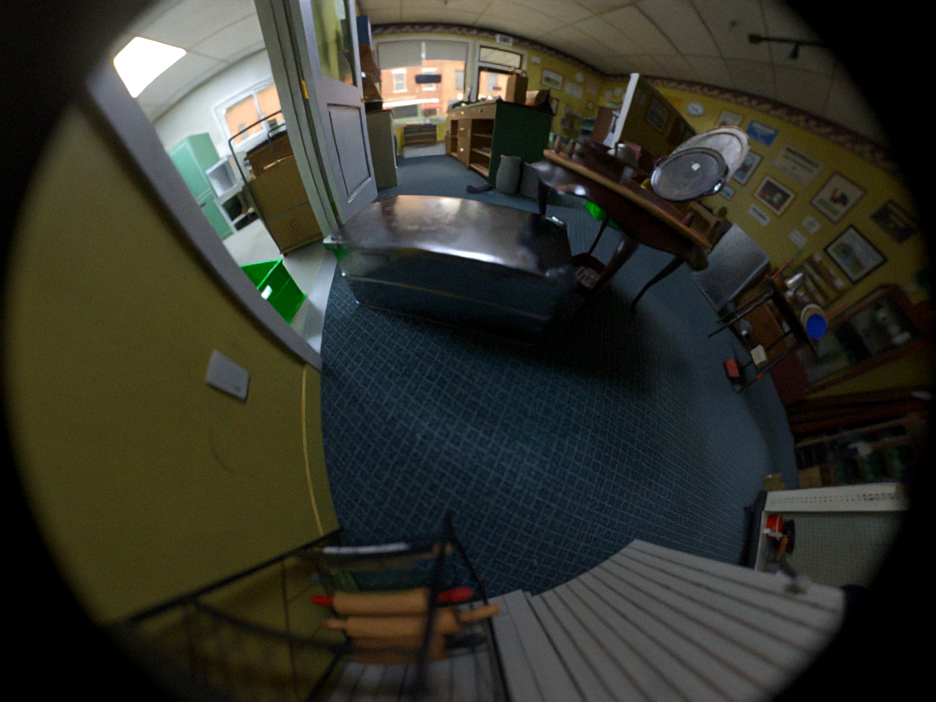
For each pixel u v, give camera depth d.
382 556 0.209
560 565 0.366
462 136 1.827
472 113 1.335
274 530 0.188
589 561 0.359
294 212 0.878
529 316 0.622
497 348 0.764
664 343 0.832
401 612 0.147
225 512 0.107
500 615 0.223
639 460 0.543
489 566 0.381
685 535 0.308
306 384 0.552
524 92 0.817
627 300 0.966
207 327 0.188
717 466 0.446
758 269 0.507
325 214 0.900
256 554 0.109
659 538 0.344
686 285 1.221
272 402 0.372
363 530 0.414
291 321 0.783
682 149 0.270
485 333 0.778
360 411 0.616
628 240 0.411
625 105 0.795
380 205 0.668
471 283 0.581
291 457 0.373
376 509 0.460
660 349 0.809
